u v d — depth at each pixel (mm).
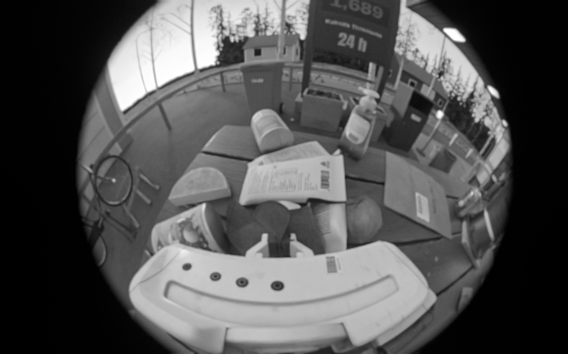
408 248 162
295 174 184
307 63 1528
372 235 141
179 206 196
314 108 1525
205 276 50
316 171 176
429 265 124
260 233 138
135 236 517
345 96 3128
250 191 205
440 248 140
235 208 197
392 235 184
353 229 145
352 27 910
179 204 192
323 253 131
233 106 2251
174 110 2554
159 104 1306
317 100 1435
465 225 140
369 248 84
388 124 1654
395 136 1519
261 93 1453
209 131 1644
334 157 189
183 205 199
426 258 137
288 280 60
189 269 50
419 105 1250
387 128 1687
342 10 722
